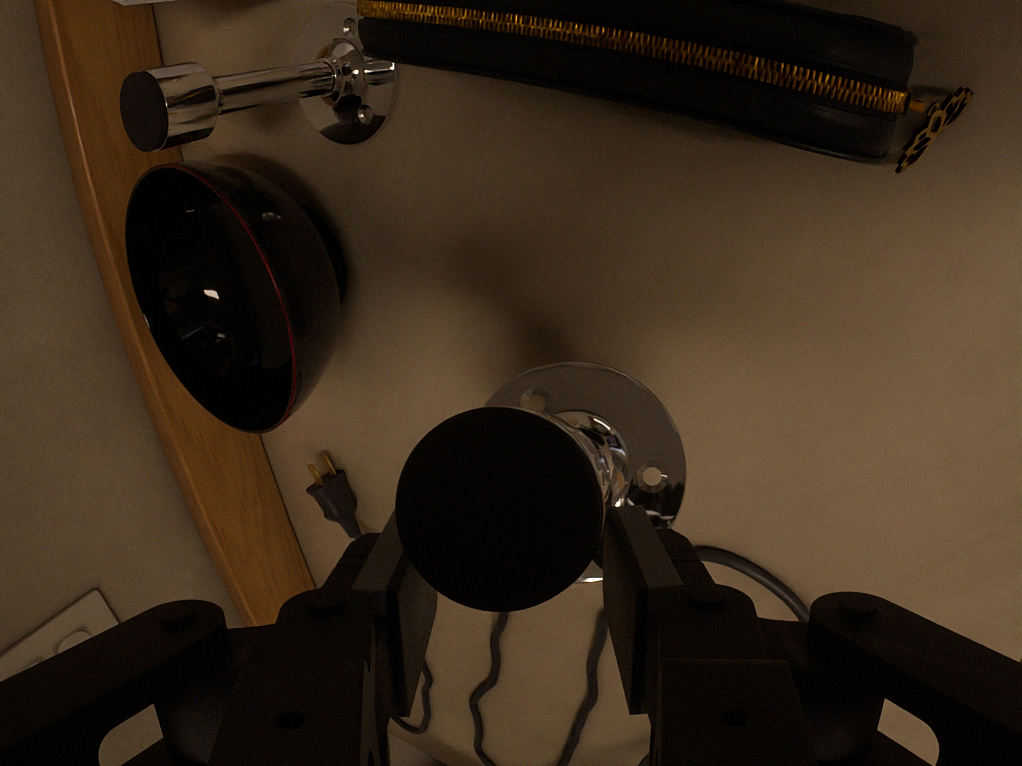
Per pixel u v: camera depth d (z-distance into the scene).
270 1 0.295
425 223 0.306
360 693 0.053
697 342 0.258
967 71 0.163
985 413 0.204
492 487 0.095
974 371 0.201
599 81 0.172
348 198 0.326
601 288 0.271
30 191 0.331
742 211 0.225
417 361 0.351
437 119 0.276
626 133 0.235
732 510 0.284
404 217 0.311
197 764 0.069
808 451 0.251
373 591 0.086
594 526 0.091
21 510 0.352
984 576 0.227
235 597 0.498
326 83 0.275
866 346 0.220
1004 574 0.222
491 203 0.281
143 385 0.409
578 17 0.167
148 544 0.439
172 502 0.455
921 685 0.056
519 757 0.511
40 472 0.362
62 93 0.317
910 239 0.196
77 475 0.386
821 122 0.147
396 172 0.302
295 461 0.474
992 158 0.170
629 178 0.243
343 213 0.333
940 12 0.160
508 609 0.092
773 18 0.141
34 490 0.359
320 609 0.076
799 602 0.280
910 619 0.068
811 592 0.279
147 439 0.431
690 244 0.241
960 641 0.062
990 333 0.193
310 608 0.076
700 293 0.248
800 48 0.140
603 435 0.197
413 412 0.372
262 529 0.498
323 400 0.417
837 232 0.209
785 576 0.283
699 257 0.242
